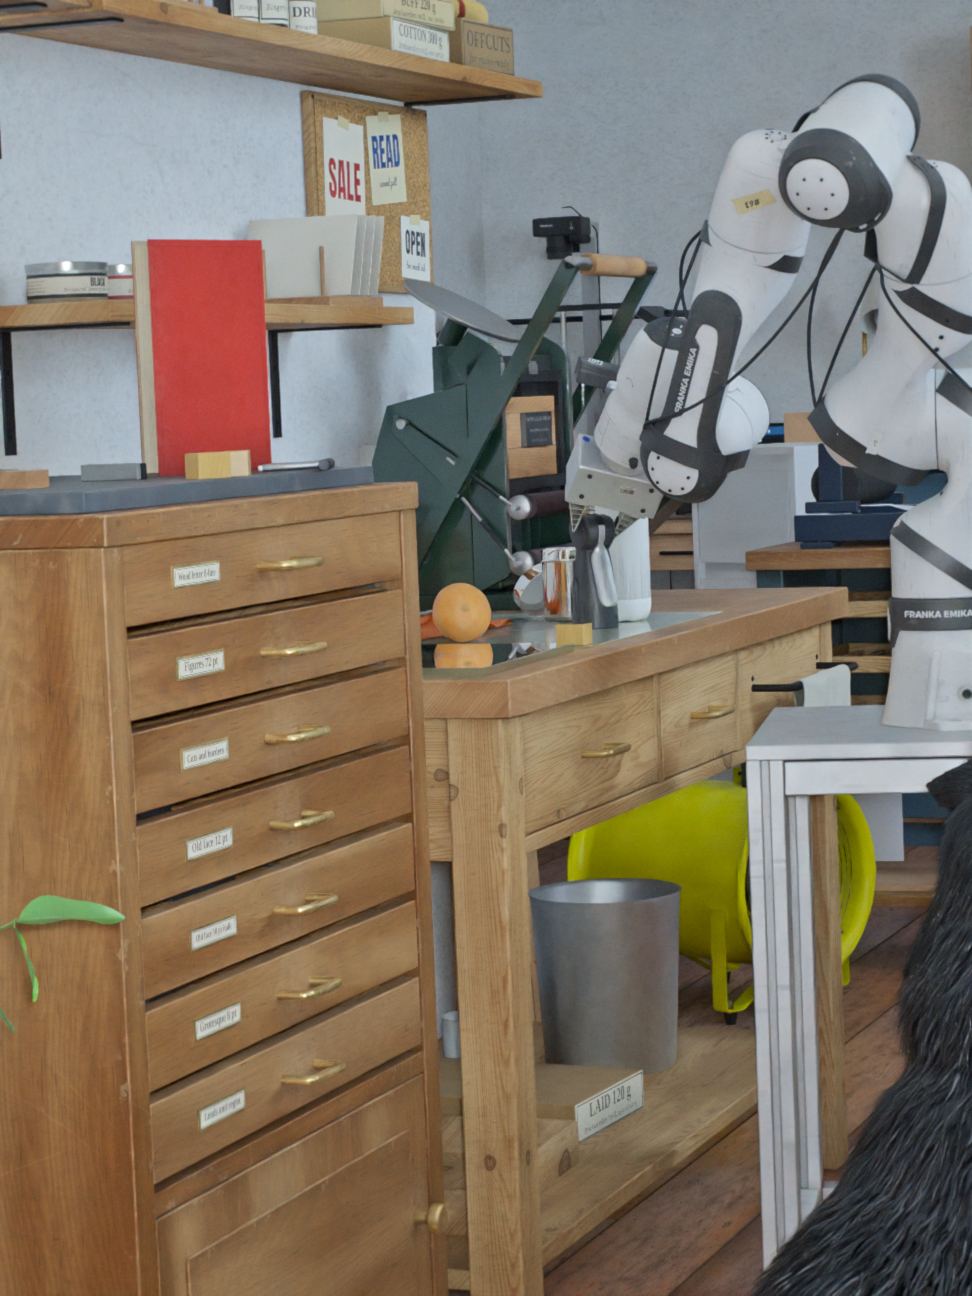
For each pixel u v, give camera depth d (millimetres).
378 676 3117
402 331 4489
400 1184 3146
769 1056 3403
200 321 3108
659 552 7544
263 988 2871
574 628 3572
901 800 6781
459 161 8127
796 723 3578
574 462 3738
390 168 4413
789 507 6550
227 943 2805
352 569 3062
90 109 3651
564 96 8161
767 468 6607
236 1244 2807
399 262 4442
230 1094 2806
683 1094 4091
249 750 2849
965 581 3469
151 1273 2663
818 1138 3756
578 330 8202
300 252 3972
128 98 3737
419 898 3203
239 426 3148
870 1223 2231
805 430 7381
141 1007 2650
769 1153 3412
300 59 3871
